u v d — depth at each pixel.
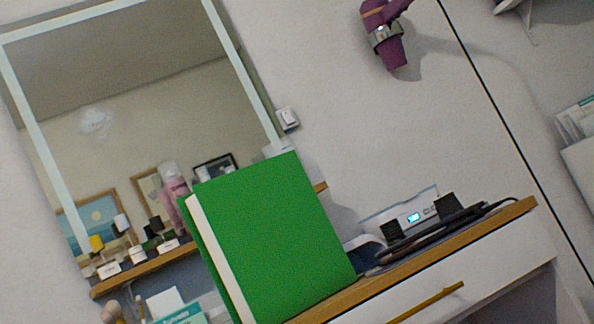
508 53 2.361
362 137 2.118
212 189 1.562
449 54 2.289
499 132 2.269
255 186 1.626
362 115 2.137
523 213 1.687
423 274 1.540
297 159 1.720
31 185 1.801
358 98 2.148
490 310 1.936
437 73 2.256
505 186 2.223
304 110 2.083
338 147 2.085
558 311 1.709
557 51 2.426
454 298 1.547
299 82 2.102
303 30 2.152
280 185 1.665
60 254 1.779
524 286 1.781
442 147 2.191
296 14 2.159
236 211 1.575
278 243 1.604
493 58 2.337
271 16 2.131
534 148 2.294
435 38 2.289
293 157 1.715
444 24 2.314
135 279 1.799
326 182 2.045
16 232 1.762
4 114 1.826
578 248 2.245
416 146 2.165
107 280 1.680
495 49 2.349
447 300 1.541
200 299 1.853
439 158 2.178
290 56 2.116
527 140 2.294
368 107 2.150
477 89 2.287
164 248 1.765
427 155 2.168
